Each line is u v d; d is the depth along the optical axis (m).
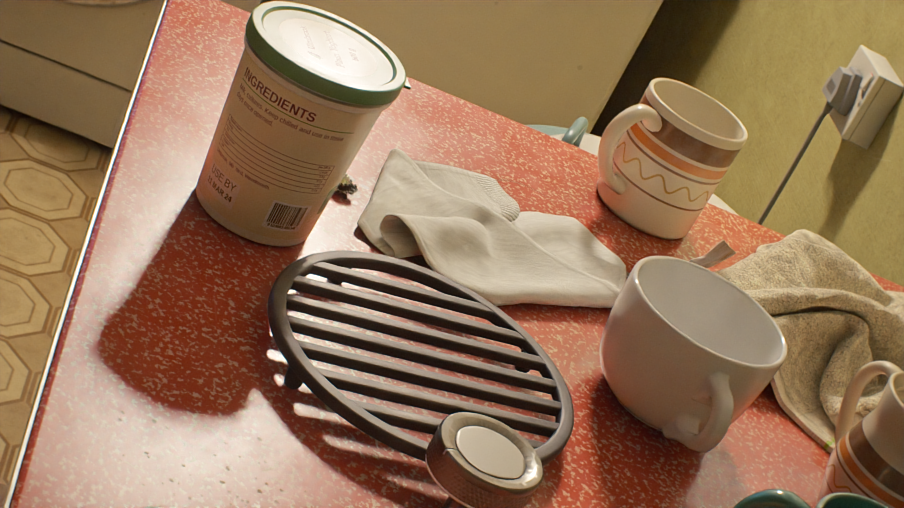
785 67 2.111
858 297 1.112
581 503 0.870
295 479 0.779
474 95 2.397
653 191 1.181
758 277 1.175
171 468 0.744
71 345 0.785
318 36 0.927
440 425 0.789
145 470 0.734
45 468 0.703
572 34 2.353
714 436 0.905
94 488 0.708
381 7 2.324
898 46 1.819
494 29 2.346
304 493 0.773
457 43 2.355
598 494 0.884
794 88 2.060
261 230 0.936
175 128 1.014
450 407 0.860
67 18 2.370
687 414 0.940
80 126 2.461
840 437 0.996
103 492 0.708
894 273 1.648
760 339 0.994
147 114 1.013
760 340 0.994
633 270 0.962
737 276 1.165
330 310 0.885
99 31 2.382
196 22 1.158
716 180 1.188
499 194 1.121
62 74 2.417
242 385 0.823
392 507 0.794
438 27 2.342
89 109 2.447
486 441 0.797
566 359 0.992
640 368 0.939
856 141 1.800
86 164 2.440
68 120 2.455
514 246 1.063
